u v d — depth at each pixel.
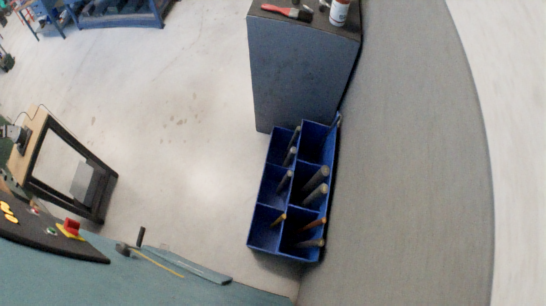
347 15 0.900
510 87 0.128
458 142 0.226
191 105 1.812
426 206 0.282
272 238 1.397
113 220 1.466
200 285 0.762
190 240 1.431
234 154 1.651
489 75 0.165
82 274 0.292
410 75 0.406
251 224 1.207
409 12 0.418
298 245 1.108
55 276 0.210
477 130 0.187
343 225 0.734
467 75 0.212
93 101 1.888
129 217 1.479
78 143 1.117
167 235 1.440
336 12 0.816
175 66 1.977
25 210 0.298
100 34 2.293
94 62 2.102
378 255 0.412
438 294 0.194
